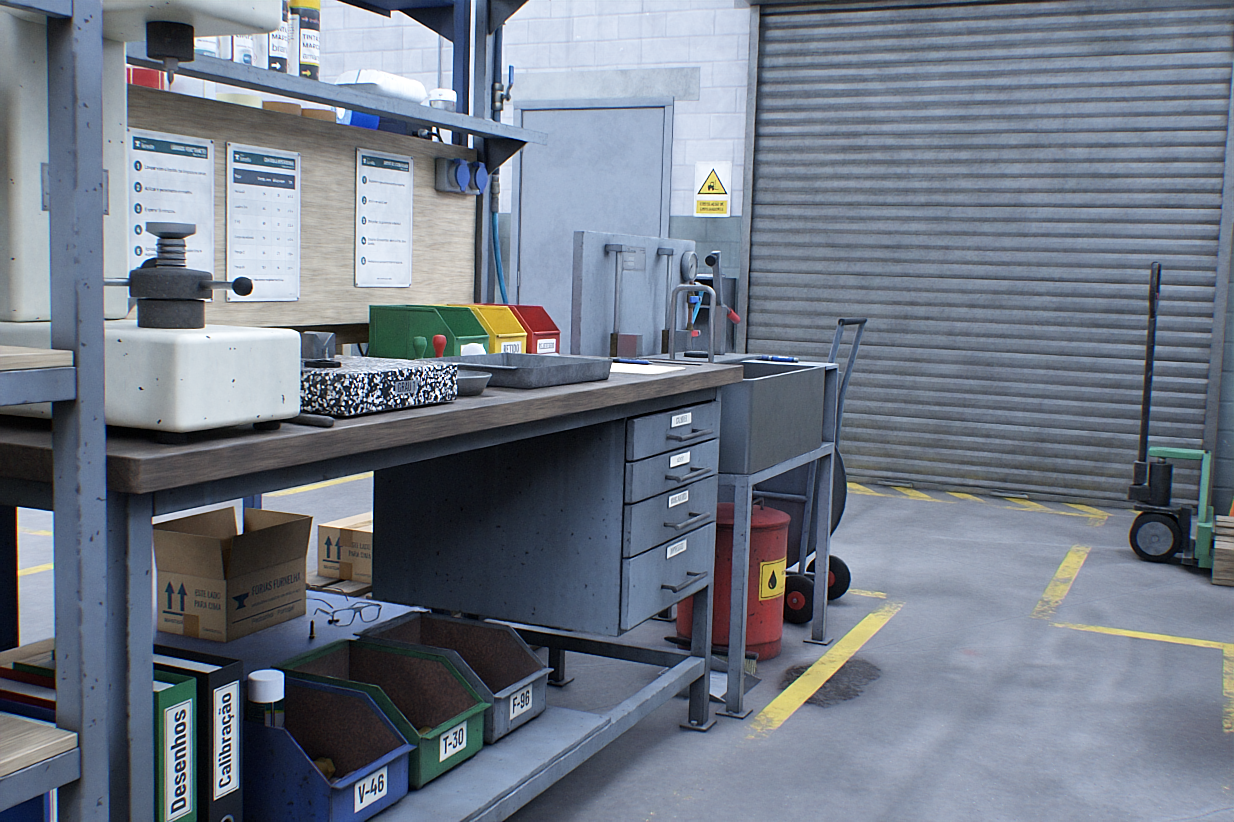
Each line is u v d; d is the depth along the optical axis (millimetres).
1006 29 6790
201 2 1525
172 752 1883
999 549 5570
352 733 2319
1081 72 6650
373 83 2726
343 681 2367
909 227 7046
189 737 1913
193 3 1516
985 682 3710
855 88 7123
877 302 7145
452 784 2367
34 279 1653
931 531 5921
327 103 2766
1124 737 3294
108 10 1541
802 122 7267
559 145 7920
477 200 3419
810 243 7279
